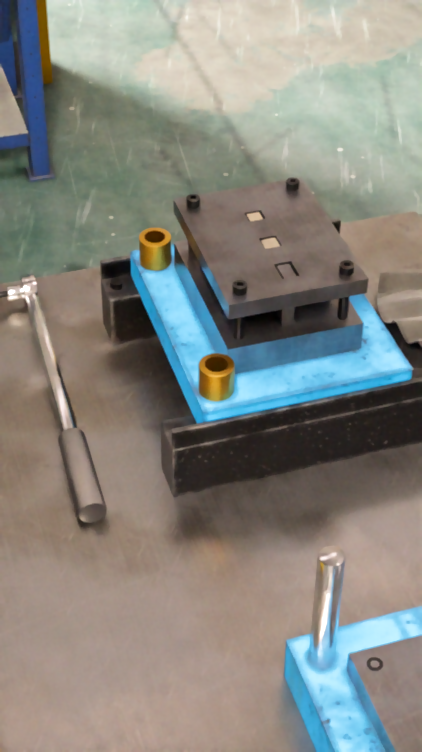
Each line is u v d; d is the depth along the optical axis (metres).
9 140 2.928
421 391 1.252
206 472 1.234
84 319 1.435
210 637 1.124
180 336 1.272
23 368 1.375
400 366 1.243
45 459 1.278
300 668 1.047
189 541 1.203
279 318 1.245
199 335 1.273
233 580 1.170
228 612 1.144
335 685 1.035
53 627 1.130
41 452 1.285
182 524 1.218
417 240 1.548
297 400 1.220
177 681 1.091
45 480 1.257
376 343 1.267
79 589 1.161
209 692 1.083
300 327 1.235
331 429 1.248
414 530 1.216
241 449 1.228
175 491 1.237
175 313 1.297
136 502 1.238
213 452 1.220
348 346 1.254
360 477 1.265
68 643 1.118
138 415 1.325
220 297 1.199
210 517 1.225
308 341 1.234
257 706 1.074
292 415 1.220
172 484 1.233
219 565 1.182
